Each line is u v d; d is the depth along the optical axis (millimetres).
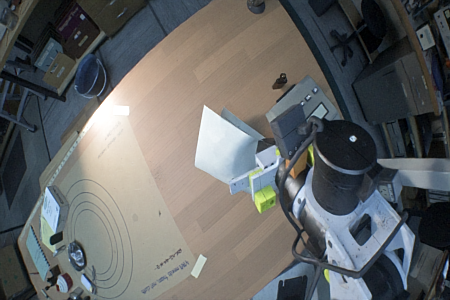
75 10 970
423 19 480
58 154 748
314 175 139
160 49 482
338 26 1365
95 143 474
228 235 464
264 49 480
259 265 460
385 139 1220
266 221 464
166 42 482
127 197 468
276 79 436
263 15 484
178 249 463
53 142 1344
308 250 165
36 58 921
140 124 475
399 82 755
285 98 414
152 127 474
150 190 469
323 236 146
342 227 113
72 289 457
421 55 494
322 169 117
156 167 471
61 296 455
